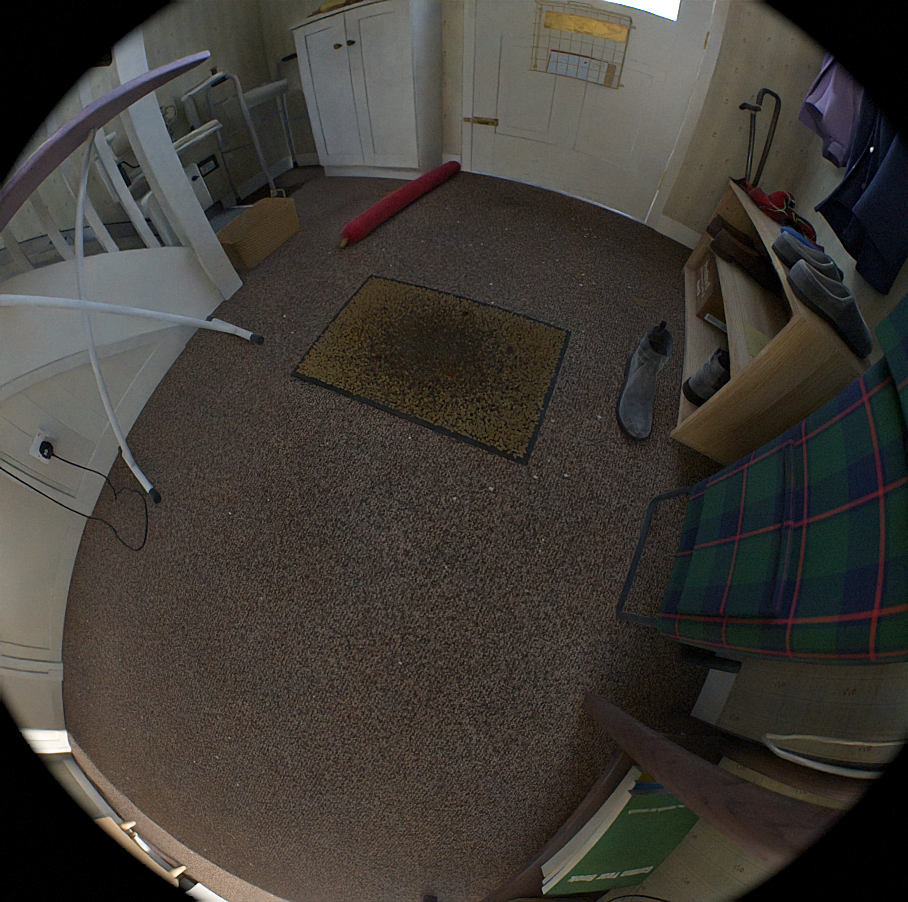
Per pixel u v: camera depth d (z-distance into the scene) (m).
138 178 0.520
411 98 0.803
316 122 0.967
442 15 0.480
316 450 0.685
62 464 0.437
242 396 0.740
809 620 0.155
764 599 0.225
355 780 0.397
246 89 0.741
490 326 0.823
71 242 0.405
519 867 0.274
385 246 0.980
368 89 0.782
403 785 0.401
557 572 0.595
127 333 0.580
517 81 0.757
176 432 0.695
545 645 0.538
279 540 0.604
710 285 0.759
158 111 0.224
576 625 0.553
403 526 0.627
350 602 0.564
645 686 0.490
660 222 1.073
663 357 0.633
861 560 0.121
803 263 0.274
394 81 0.735
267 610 0.543
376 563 0.597
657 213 1.056
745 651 0.234
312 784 0.378
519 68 0.694
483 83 0.804
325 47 0.550
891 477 0.108
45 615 0.289
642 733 0.283
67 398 0.422
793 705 0.221
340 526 0.622
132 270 0.501
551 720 0.472
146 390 0.720
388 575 0.588
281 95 0.905
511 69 0.708
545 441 0.704
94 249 0.604
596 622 0.554
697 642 0.327
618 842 0.170
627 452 0.697
